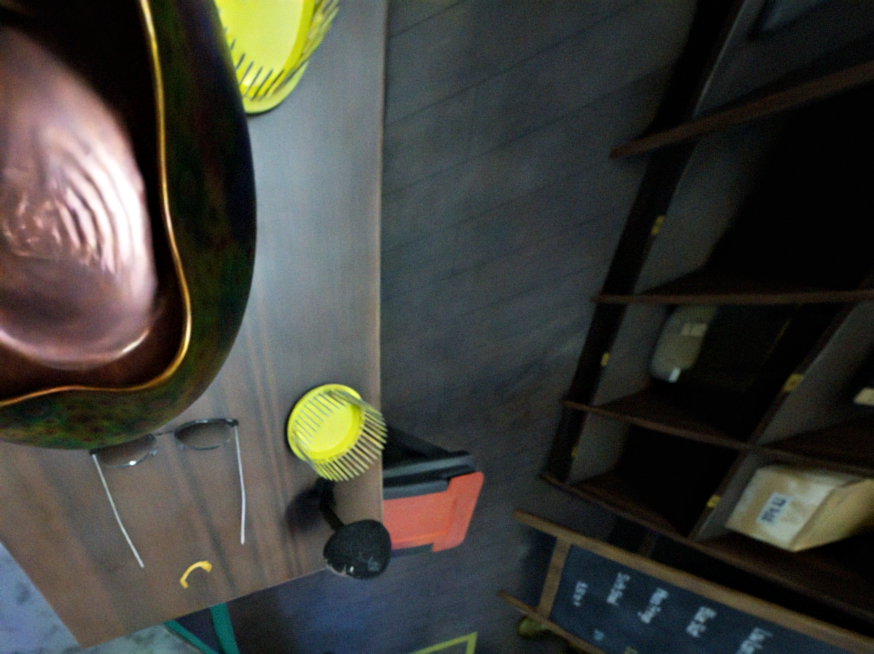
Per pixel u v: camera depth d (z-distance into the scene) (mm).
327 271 342
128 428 278
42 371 323
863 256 1074
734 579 1532
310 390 393
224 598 524
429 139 1072
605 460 1607
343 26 277
